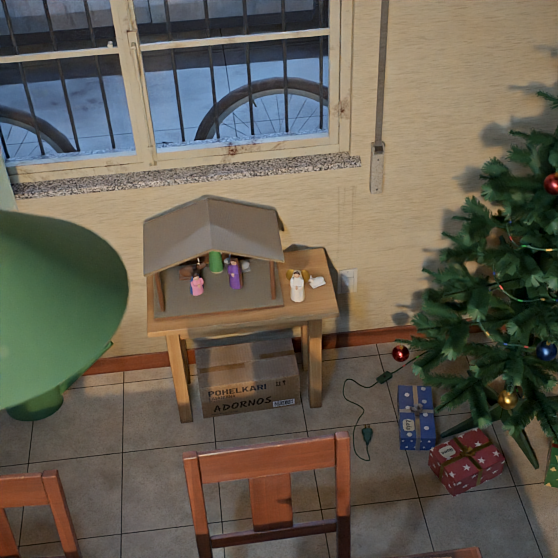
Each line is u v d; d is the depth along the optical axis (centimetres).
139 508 292.5
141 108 265.0
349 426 314.8
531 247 248.8
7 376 79.8
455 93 271.8
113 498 295.8
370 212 300.2
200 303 285.1
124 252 299.4
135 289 311.5
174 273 296.4
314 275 295.0
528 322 247.2
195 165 282.2
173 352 292.4
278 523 214.7
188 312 282.2
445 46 260.3
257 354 319.4
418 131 279.8
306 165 280.2
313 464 203.6
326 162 281.1
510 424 266.8
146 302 316.4
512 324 249.5
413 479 297.2
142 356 333.5
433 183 294.8
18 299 81.5
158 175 279.0
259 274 294.6
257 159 283.5
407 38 257.1
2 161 241.7
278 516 213.2
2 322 80.4
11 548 208.7
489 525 283.2
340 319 334.2
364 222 302.9
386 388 327.3
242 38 254.2
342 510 213.7
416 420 306.9
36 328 81.5
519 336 246.9
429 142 283.2
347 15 253.2
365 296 327.4
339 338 339.6
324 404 322.7
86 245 91.5
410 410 308.5
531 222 232.7
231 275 285.3
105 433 316.3
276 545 280.5
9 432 318.2
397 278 323.0
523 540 278.8
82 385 333.7
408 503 290.3
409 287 326.9
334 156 283.4
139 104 264.0
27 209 282.6
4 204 256.4
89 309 85.3
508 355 264.5
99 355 314.4
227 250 265.4
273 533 216.2
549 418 267.0
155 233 280.2
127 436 315.0
